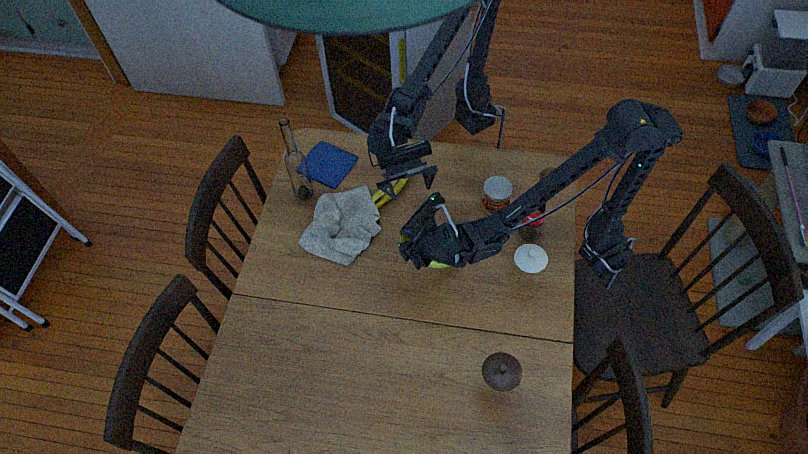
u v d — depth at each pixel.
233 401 1.438
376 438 1.380
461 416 1.401
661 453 2.054
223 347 1.513
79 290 2.473
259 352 1.503
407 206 1.731
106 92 3.101
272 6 0.558
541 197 1.262
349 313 1.553
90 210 2.693
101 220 2.661
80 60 3.241
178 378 2.254
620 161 1.175
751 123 2.842
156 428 2.156
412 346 1.499
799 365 2.206
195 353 2.306
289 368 1.478
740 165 2.705
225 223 2.631
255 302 1.579
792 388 2.160
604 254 1.489
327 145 1.857
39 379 2.270
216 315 2.391
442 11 0.566
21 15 3.096
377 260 1.637
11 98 3.099
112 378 2.263
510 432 1.378
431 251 1.329
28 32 3.164
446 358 1.479
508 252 1.637
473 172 1.791
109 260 2.547
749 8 2.815
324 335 1.522
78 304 2.438
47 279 2.506
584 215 2.594
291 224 1.710
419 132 2.704
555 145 2.812
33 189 2.459
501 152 1.829
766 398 2.144
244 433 1.396
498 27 3.279
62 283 2.493
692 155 2.753
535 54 3.153
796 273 1.428
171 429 2.152
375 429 1.391
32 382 2.264
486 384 1.440
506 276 1.597
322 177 1.790
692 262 2.452
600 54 3.137
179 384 2.242
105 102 3.057
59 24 3.040
